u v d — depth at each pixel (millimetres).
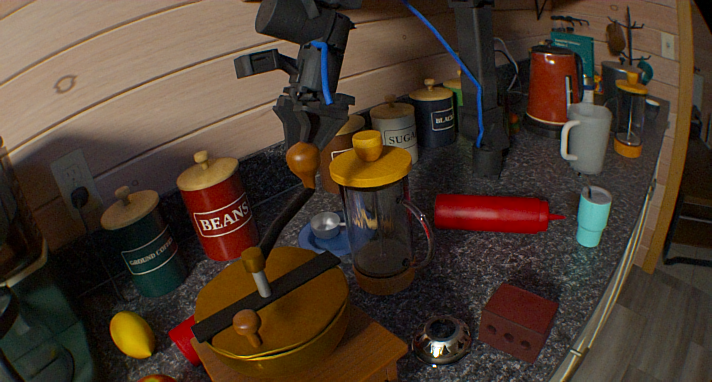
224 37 616
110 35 486
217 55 622
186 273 577
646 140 726
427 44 922
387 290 471
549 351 342
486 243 528
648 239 1359
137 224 484
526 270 461
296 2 382
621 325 1210
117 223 470
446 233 568
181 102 612
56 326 414
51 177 497
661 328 1092
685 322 1041
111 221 477
